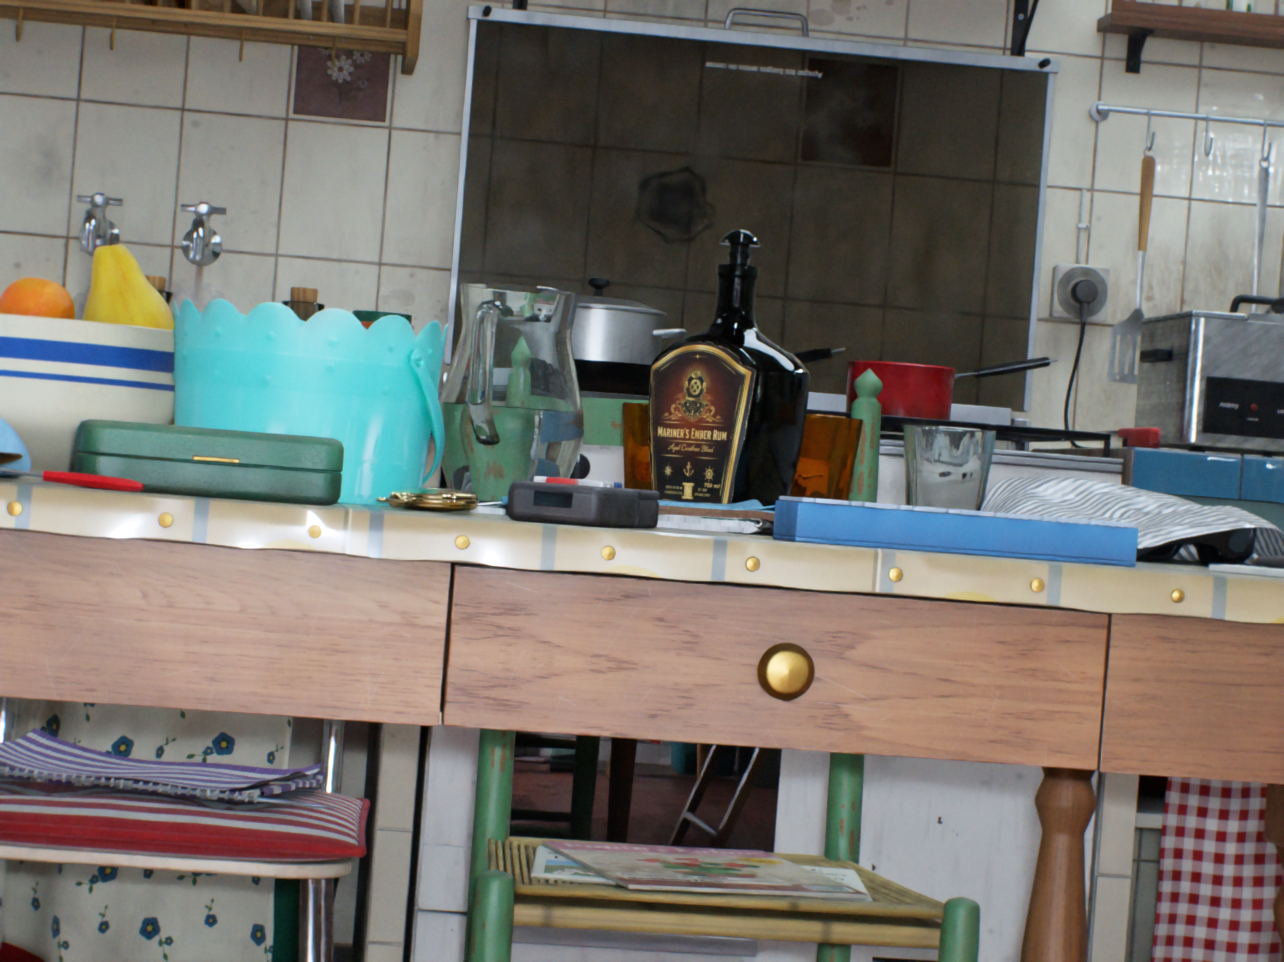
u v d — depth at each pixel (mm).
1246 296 4549
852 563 1886
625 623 1930
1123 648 1967
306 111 4779
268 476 1910
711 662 1936
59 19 4651
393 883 4230
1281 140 4948
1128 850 4342
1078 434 4327
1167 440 4539
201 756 4243
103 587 1897
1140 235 4848
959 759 1954
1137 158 4923
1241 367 4471
